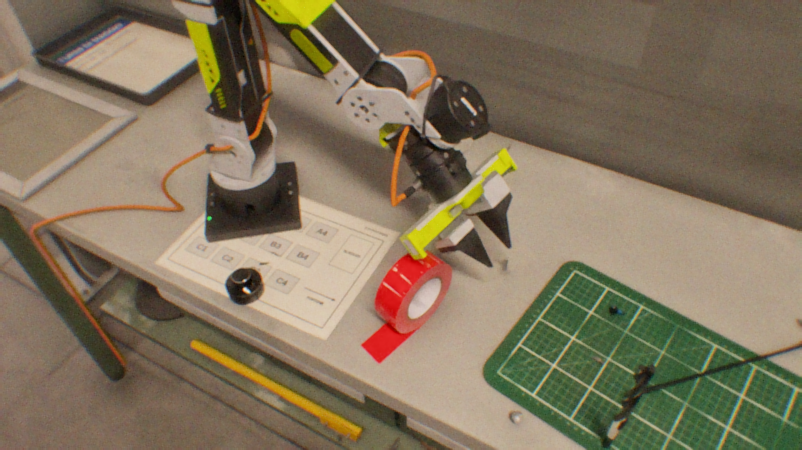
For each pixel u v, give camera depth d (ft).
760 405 2.304
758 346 2.493
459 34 3.176
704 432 2.236
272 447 5.236
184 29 4.214
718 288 2.701
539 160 3.312
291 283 2.755
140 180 3.248
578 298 2.664
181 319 5.221
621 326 2.561
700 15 2.519
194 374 5.731
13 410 5.491
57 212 3.091
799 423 2.251
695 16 2.532
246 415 5.442
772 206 2.937
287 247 2.904
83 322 5.052
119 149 3.430
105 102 3.689
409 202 3.103
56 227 3.081
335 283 2.752
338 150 3.393
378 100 2.133
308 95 3.761
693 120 2.847
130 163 3.345
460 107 2.106
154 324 5.189
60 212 3.090
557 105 3.169
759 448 2.189
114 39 4.239
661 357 2.456
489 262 2.409
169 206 3.108
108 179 3.257
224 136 2.651
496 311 2.636
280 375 4.840
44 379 5.708
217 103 2.504
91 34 4.304
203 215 3.059
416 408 2.341
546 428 2.269
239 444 5.257
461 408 2.329
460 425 2.282
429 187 2.303
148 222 3.032
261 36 2.449
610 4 2.677
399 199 2.270
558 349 2.490
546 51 2.991
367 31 3.469
